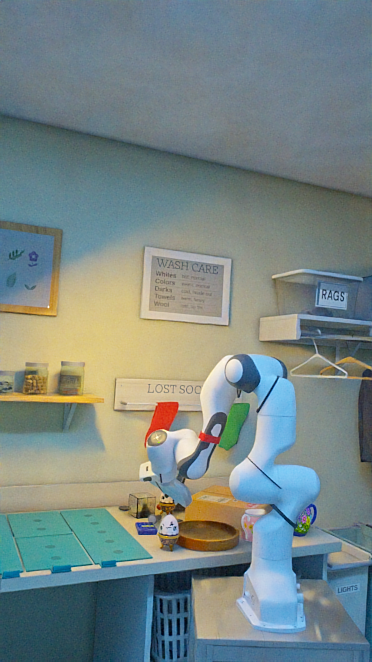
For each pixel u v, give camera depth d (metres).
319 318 2.298
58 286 2.125
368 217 2.831
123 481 2.206
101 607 2.072
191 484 2.319
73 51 1.631
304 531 1.894
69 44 1.596
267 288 2.550
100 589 2.103
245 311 2.494
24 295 2.076
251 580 1.458
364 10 1.378
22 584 1.434
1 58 1.691
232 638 1.298
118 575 1.543
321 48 1.550
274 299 2.563
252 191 2.541
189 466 1.688
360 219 2.808
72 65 1.710
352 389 2.733
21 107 2.017
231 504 1.979
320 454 2.632
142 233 2.301
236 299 2.477
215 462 2.394
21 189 2.102
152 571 1.585
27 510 2.036
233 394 1.670
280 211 2.602
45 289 2.109
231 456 2.428
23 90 1.887
